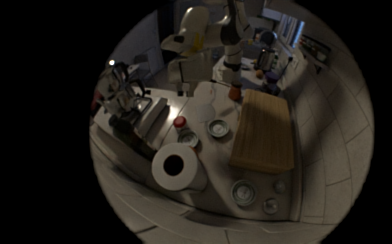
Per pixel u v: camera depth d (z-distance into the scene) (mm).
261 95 485
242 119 391
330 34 226
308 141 404
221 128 500
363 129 146
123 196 107
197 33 225
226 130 491
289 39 965
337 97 261
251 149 331
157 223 95
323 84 342
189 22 203
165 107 541
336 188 191
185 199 327
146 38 1394
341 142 225
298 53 588
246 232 168
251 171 416
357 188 117
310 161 357
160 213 139
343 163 198
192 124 503
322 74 346
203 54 223
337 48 216
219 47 2726
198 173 198
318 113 367
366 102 132
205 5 1615
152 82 2058
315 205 242
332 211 163
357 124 169
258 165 345
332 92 287
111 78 208
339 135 239
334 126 268
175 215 166
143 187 271
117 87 257
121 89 279
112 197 73
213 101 602
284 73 853
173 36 187
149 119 428
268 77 655
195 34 224
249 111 418
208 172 395
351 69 174
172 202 271
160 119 495
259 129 376
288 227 209
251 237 139
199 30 227
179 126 423
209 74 248
